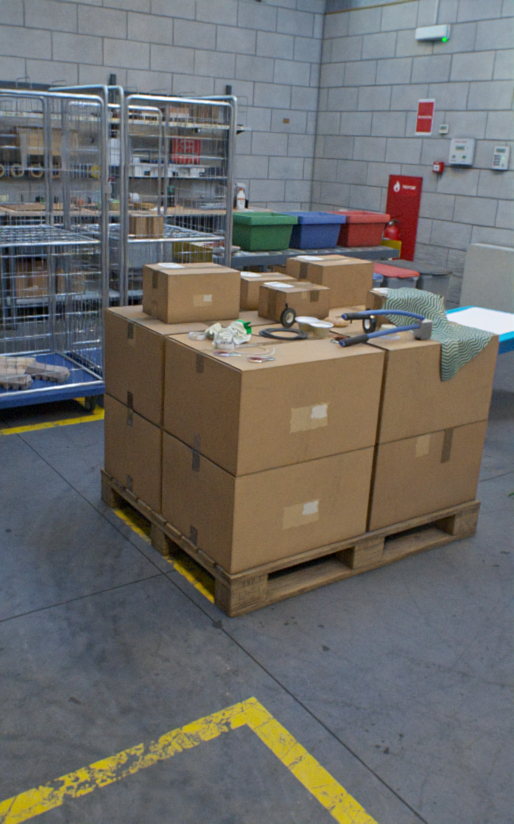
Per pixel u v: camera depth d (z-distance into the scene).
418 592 2.740
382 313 2.669
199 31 7.073
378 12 7.159
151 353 2.770
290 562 2.623
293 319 2.888
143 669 2.273
